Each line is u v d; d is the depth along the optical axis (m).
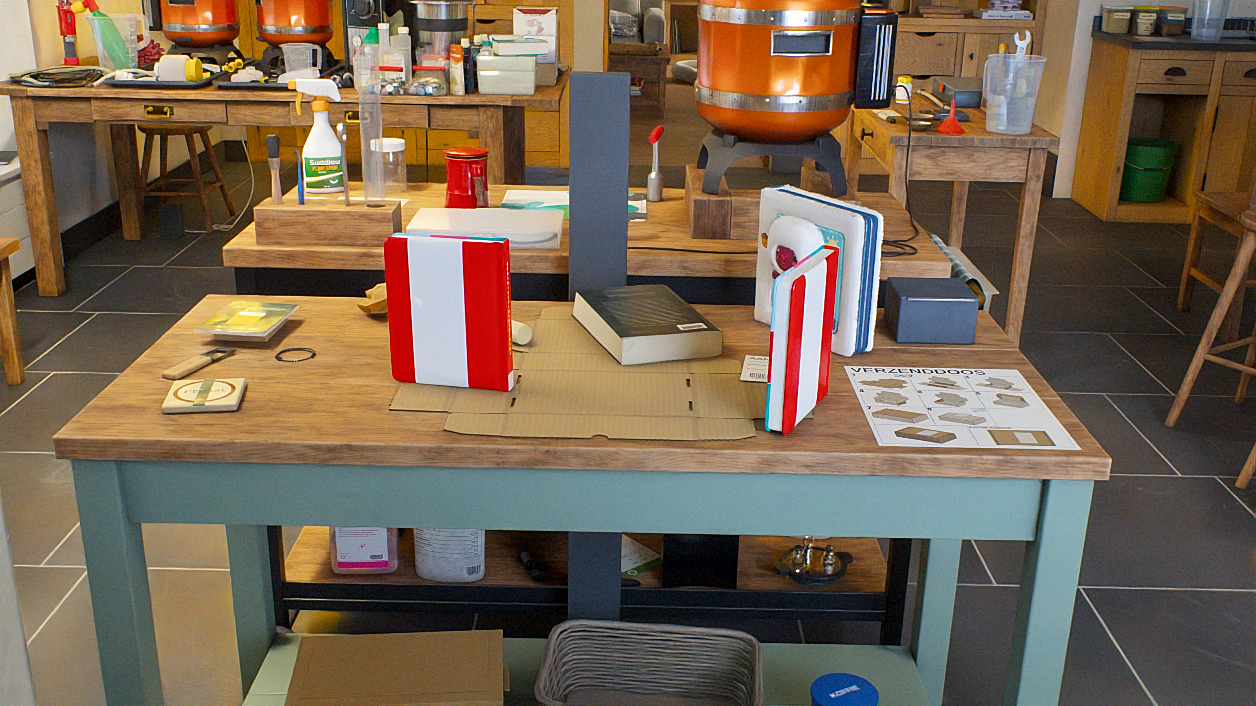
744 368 1.784
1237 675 2.497
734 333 1.938
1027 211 3.753
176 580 2.759
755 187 6.690
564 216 2.370
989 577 2.843
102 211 5.427
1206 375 4.112
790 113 2.170
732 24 2.146
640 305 1.917
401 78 4.516
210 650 2.507
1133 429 3.671
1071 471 1.530
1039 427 1.609
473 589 2.369
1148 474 3.380
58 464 3.303
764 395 1.688
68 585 2.730
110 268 5.019
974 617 2.681
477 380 1.681
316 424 1.573
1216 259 5.490
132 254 5.218
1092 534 3.049
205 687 2.391
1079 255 5.507
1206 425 3.711
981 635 2.616
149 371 1.735
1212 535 3.056
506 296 1.638
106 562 1.594
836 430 1.589
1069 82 6.397
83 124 5.250
